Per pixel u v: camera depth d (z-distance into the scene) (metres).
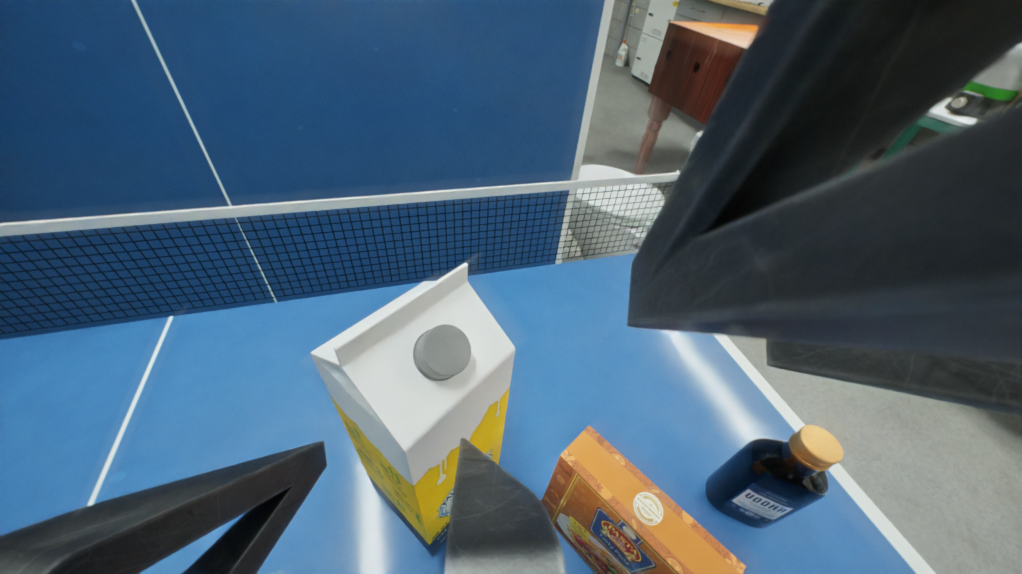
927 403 1.448
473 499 0.081
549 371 0.496
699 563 0.245
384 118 0.724
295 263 0.868
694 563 0.245
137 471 0.372
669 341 0.550
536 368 0.498
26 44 0.529
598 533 0.300
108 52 0.557
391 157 0.776
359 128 0.723
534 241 1.034
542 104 0.795
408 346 0.206
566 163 0.904
